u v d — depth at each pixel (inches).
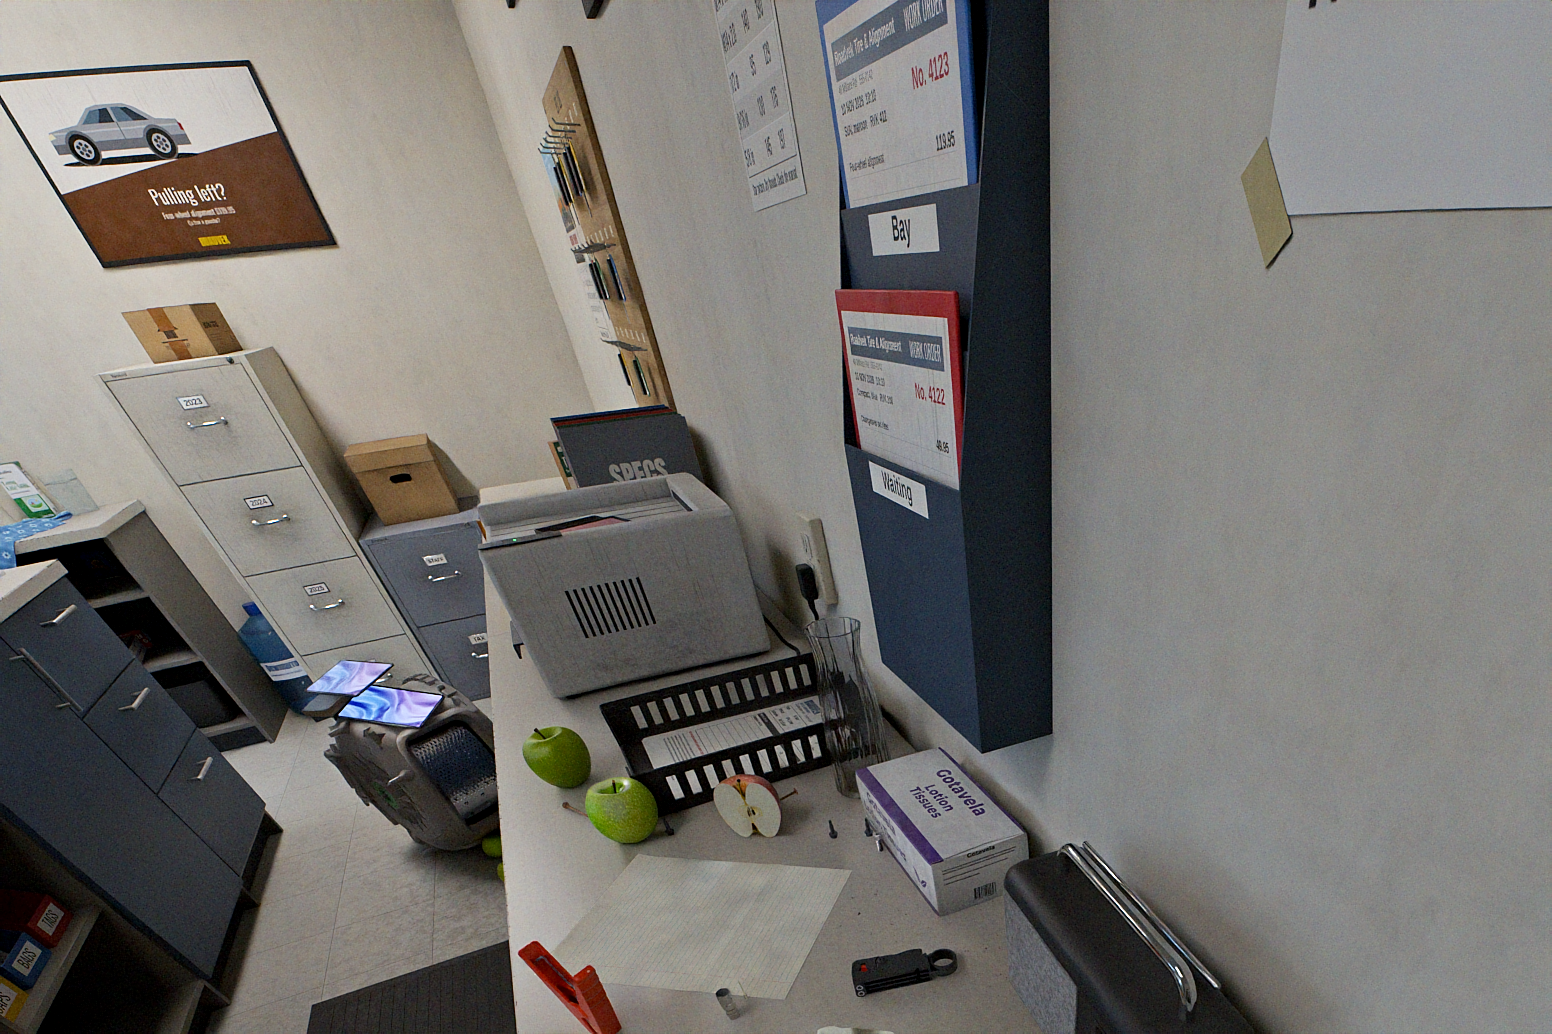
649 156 41.11
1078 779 25.88
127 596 103.26
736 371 42.77
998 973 27.87
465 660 127.80
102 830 69.08
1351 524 13.02
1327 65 10.12
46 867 62.91
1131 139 13.54
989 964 28.22
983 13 13.77
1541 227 8.91
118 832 71.08
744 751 35.96
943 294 16.97
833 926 29.95
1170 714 19.87
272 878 95.13
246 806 95.30
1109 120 13.77
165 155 89.33
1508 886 13.18
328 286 105.23
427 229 106.56
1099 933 20.16
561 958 28.87
